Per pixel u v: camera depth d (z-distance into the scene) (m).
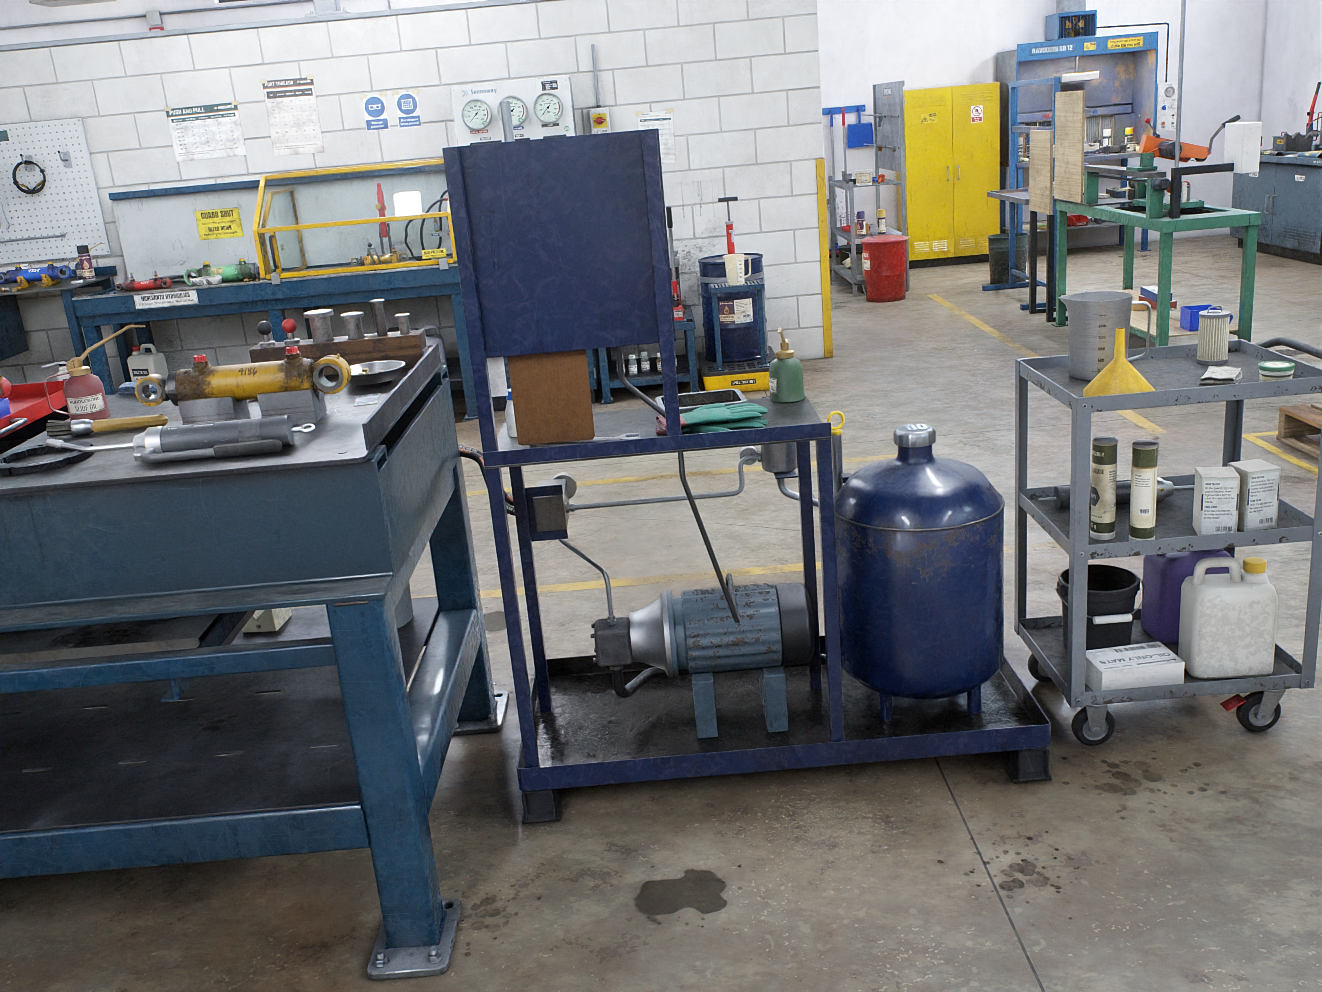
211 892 2.630
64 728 2.678
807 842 2.616
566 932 2.395
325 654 2.238
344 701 2.210
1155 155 6.328
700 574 4.184
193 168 7.124
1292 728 2.889
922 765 2.874
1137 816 2.602
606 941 2.358
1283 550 3.941
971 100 10.942
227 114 7.034
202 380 2.413
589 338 2.472
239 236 7.166
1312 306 7.751
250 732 2.582
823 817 2.702
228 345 7.443
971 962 2.213
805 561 2.984
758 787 2.844
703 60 6.989
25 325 7.386
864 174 9.520
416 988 2.276
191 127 7.053
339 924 2.483
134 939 2.494
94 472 2.193
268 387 2.417
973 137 10.628
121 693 2.829
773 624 2.821
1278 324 7.314
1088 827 2.579
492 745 3.150
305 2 10.652
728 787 2.855
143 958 2.432
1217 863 2.425
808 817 2.707
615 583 4.172
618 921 2.414
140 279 7.234
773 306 7.419
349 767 2.400
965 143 10.642
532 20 6.907
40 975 2.409
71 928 2.549
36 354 7.440
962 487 2.722
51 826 2.282
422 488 2.554
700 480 5.255
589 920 2.425
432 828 2.797
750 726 2.935
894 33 10.801
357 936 2.440
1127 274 7.755
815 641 3.049
